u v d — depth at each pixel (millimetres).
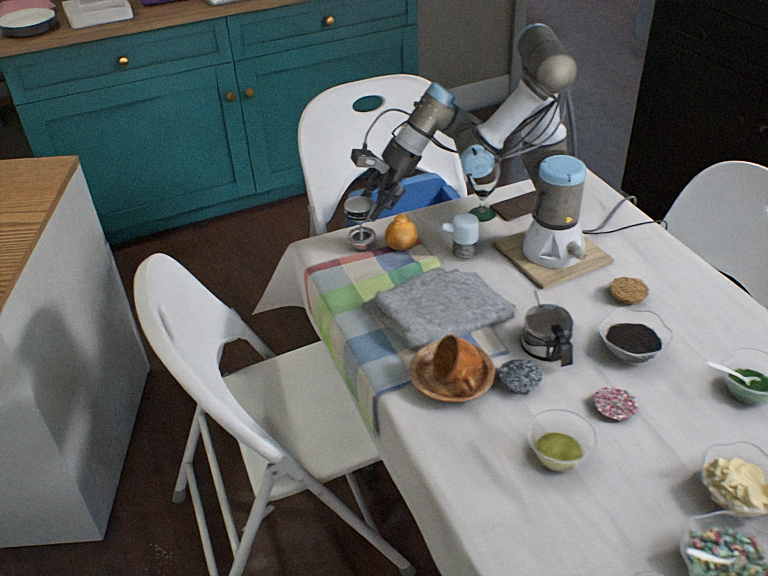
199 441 2192
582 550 1059
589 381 1311
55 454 1723
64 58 2480
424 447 1212
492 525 1096
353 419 1666
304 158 2052
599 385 1303
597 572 1032
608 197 1768
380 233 1690
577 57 4278
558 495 1132
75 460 1802
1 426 1654
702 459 1173
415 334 1368
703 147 2540
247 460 1600
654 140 2750
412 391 1309
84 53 2490
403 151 1508
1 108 2877
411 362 1330
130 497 2048
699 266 1551
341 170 2128
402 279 1553
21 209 1747
